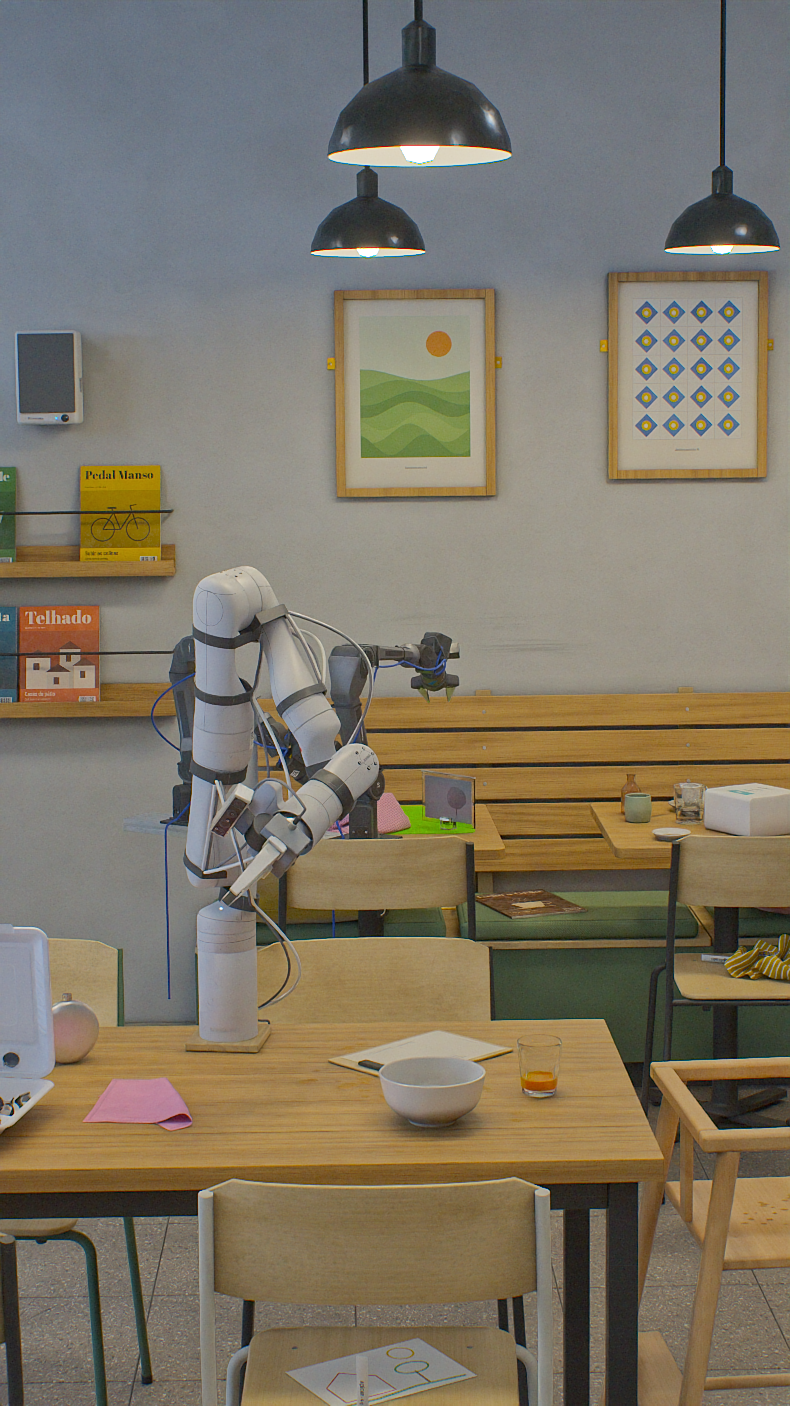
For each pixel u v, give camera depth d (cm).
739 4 590.4
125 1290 450.8
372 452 601.2
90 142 591.0
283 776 606.1
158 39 588.2
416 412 600.2
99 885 614.8
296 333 598.1
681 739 608.4
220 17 587.9
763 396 600.5
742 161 595.3
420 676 534.5
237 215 594.1
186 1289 451.0
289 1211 271.0
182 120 590.9
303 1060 348.5
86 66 588.6
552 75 591.6
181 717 531.1
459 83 311.7
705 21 590.7
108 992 395.3
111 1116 320.8
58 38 587.6
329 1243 271.8
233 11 587.8
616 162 594.6
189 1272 460.0
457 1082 323.1
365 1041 358.6
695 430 602.4
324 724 334.0
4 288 595.0
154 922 616.4
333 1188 269.3
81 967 396.9
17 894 614.6
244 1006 354.4
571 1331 369.6
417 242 505.9
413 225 506.9
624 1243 305.5
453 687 540.2
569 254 597.2
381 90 310.5
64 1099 329.8
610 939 572.3
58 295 595.6
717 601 609.2
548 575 607.4
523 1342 360.4
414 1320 434.5
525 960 572.7
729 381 601.0
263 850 314.4
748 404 601.9
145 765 611.1
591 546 606.7
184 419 600.2
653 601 608.8
